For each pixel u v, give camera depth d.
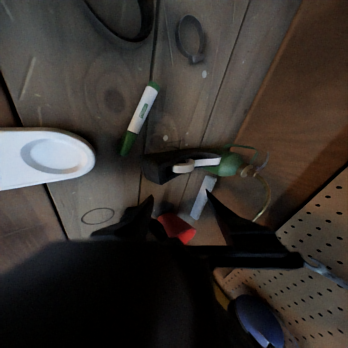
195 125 0.247
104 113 0.159
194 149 0.264
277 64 0.251
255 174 0.238
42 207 0.182
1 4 0.091
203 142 0.288
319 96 0.212
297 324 0.261
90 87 0.139
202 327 0.057
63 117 0.141
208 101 0.231
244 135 0.321
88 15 0.107
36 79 0.117
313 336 0.242
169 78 0.175
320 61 0.206
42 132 0.116
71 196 0.196
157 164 0.180
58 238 0.225
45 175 0.136
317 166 0.224
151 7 0.118
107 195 0.230
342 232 0.197
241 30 0.192
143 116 0.171
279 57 0.247
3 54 0.101
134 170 0.230
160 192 0.306
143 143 0.218
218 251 0.084
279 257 0.078
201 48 0.168
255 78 0.262
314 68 0.212
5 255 0.192
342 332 0.211
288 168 0.258
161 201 0.328
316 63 0.210
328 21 0.195
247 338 0.161
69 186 0.186
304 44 0.218
